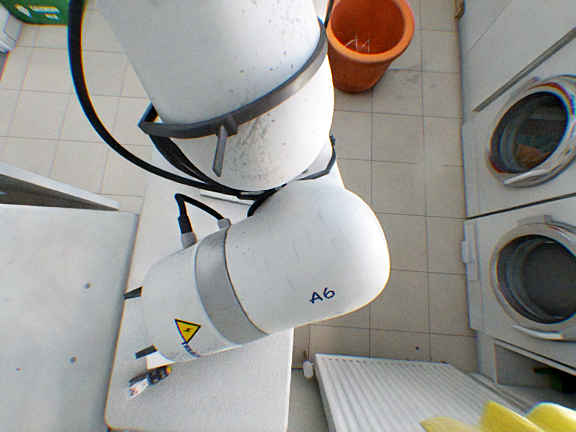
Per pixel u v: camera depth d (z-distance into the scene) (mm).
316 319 138
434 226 1450
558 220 926
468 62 1565
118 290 568
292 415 874
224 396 500
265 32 75
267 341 518
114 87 1610
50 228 590
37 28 1690
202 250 145
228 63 75
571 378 1149
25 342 545
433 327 1350
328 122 103
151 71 82
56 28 1690
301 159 98
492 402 362
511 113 1159
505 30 1216
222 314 131
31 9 1588
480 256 1291
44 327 550
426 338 1340
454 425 335
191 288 148
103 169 1510
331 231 118
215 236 152
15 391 527
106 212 600
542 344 953
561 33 950
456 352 1328
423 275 1400
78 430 514
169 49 75
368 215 129
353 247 118
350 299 129
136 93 1602
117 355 513
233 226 153
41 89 1607
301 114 87
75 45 123
